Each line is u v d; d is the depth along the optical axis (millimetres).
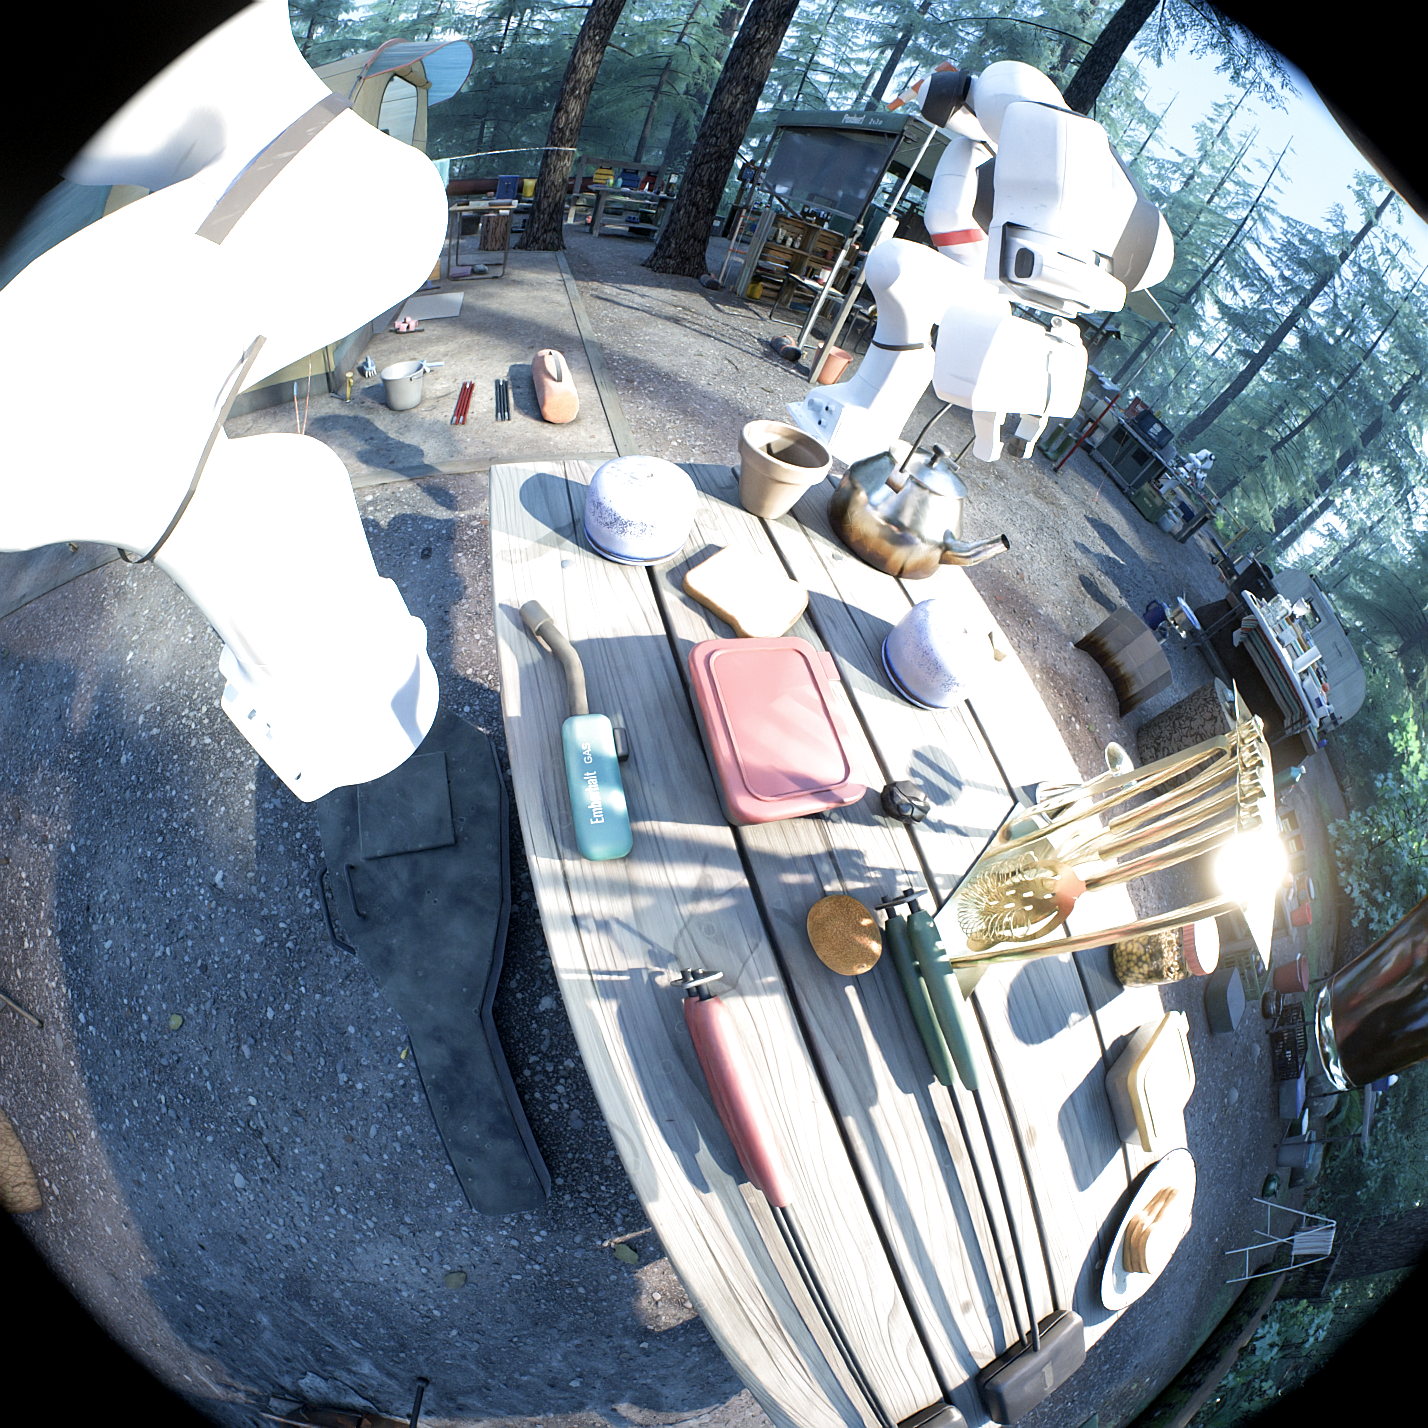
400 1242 483
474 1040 695
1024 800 505
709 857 374
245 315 70
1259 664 2685
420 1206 556
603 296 2819
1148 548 4008
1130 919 477
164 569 114
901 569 598
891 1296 215
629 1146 254
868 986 358
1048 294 205
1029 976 401
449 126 4272
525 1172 597
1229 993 1399
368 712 278
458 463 1495
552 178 2701
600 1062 279
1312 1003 1760
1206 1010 1358
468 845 859
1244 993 1319
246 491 119
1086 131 90
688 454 1881
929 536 550
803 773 370
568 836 349
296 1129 533
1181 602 2338
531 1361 388
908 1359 170
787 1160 273
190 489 91
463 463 1502
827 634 525
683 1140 266
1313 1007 1740
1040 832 461
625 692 419
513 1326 444
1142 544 3971
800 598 518
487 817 896
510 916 936
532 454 1618
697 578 487
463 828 870
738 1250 226
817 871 394
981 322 217
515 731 373
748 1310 196
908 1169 285
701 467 612
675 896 352
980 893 382
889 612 577
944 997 315
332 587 198
